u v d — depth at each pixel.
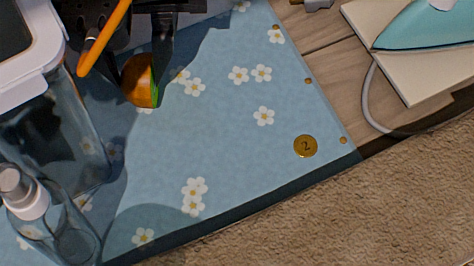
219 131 0.575
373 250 0.448
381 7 0.632
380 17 0.626
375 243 0.450
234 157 0.563
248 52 0.613
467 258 0.449
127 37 0.410
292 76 0.601
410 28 0.573
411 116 0.595
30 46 0.347
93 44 0.380
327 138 0.573
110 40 0.401
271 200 0.546
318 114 0.584
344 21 0.643
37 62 0.339
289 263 0.443
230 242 0.449
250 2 0.640
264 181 0.554
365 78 0.605
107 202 0.543
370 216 0.460
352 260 0.445
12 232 0.529
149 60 0.544
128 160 0.561
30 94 0.351
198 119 0.580
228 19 0.630
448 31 0.584
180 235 0.531
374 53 0.606
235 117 0.581
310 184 0.553
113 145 0.567
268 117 0.582
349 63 0.620
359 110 0.597
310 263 0.443
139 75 0.539
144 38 0.601
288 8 0.649
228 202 0.544
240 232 0.453
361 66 0.619
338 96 0.603
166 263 0.441
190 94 0.591
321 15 0.645
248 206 0.543
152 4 0.487
